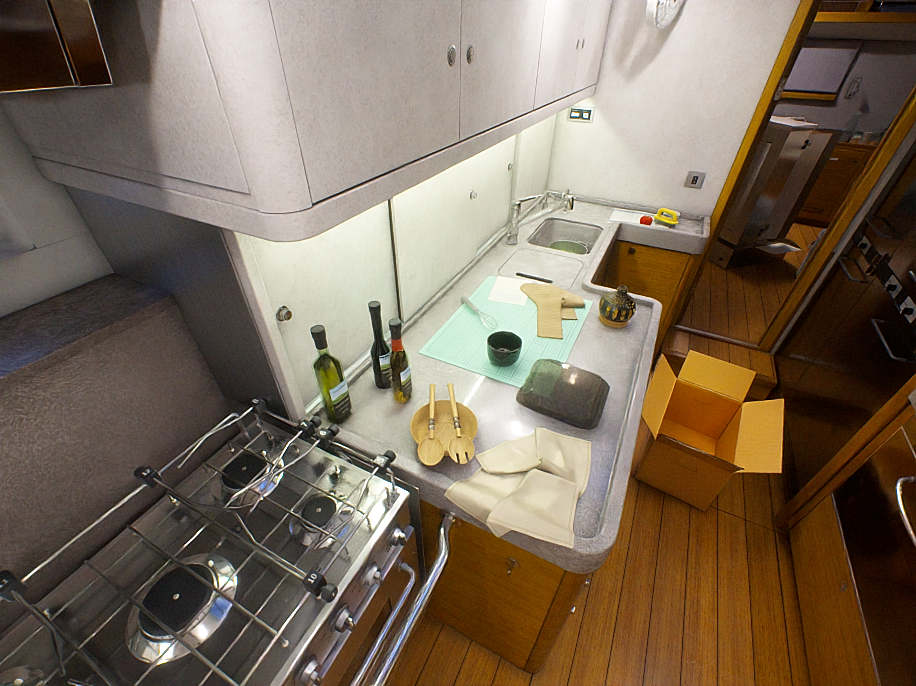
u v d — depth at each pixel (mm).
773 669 1429
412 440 1055
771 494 1971
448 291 1652
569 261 1882
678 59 1979
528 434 1076
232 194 638
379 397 1175
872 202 1949
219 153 596
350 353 1226
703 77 1974
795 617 1557
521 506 888
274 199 610
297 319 984
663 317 2400
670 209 2358
